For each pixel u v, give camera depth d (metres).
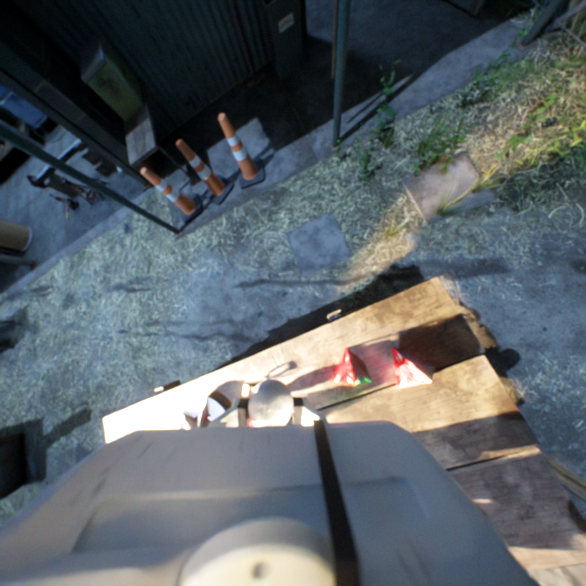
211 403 0.427
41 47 1.062
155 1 1.118
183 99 1.605
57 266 2.133
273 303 1.292
